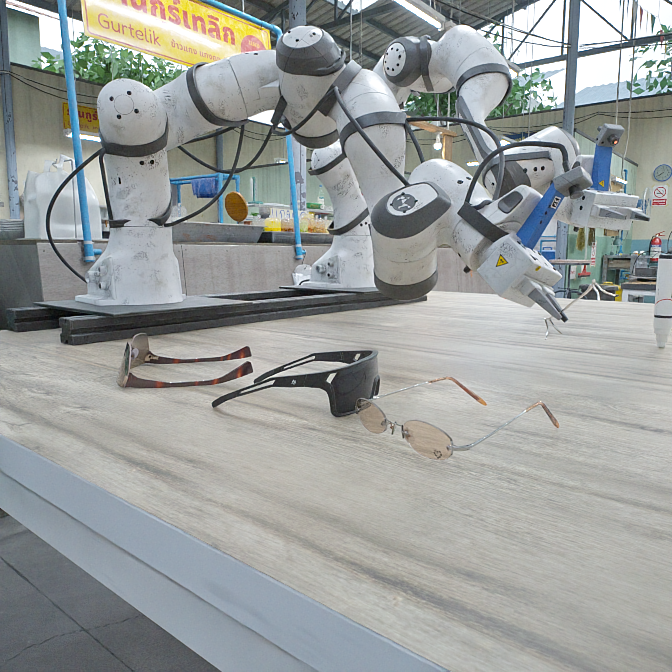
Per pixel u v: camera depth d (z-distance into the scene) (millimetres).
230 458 397
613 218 986
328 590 243
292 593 245
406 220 748
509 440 439
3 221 2052
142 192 1001
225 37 2509
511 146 722
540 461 395
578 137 6220
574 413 513
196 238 2464
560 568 261
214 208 9721
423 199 758
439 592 242
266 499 332
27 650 1258
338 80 929
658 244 8360
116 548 364
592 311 1398
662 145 8318
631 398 566
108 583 376
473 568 261
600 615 227
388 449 417
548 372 687
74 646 1273
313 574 255
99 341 888
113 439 435
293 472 373
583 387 612
